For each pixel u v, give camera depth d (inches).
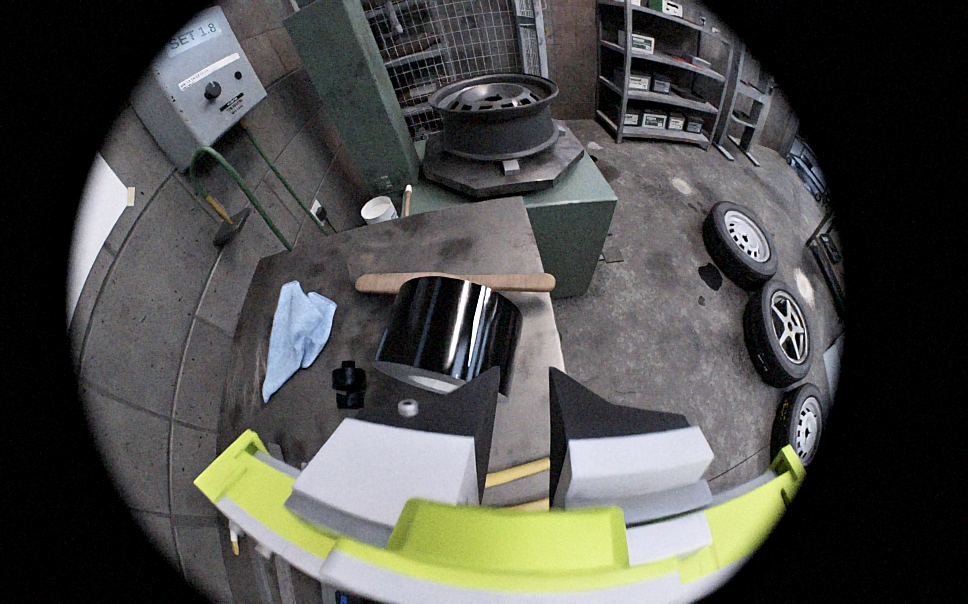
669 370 39.49
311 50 17.63
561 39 56.05
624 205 59.36
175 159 10.44
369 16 36.69
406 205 34.09
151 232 9.87
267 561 8.41
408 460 2.20
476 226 16.73
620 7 38.93
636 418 2.37
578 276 43.79
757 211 48.66
